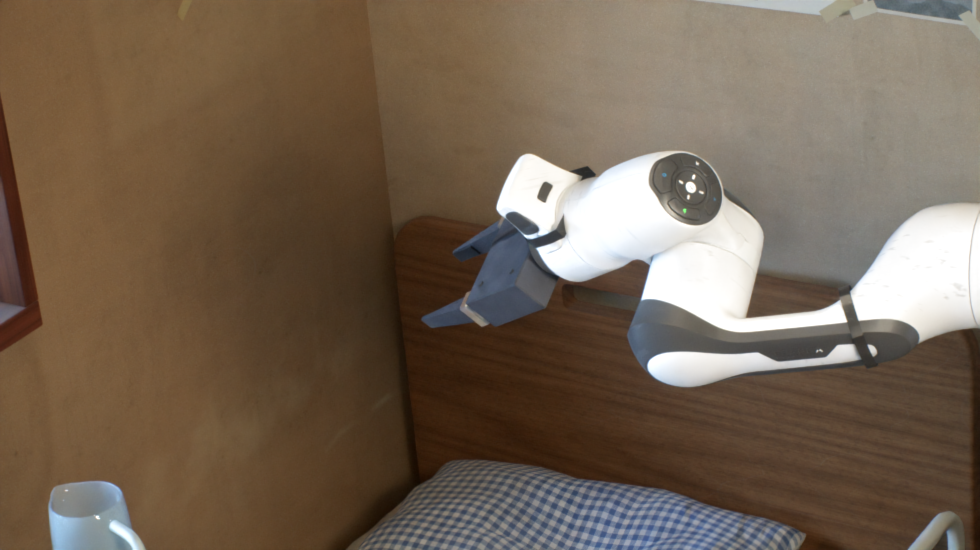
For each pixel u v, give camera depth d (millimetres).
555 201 2321
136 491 3313
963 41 3097
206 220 3344
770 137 3307
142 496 3325
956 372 3222
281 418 3568
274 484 3580
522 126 3519
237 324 3441
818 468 3406
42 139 3041
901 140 3203
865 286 2203
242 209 3407
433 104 3588
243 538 3537
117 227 3189
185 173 3289
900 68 3160
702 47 3305
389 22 3568
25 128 3012
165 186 3258
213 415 3429
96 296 3177
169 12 3206
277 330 3524
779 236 3366
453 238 3581
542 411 3629
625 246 2264
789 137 3291
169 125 3244
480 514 3421
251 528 3550
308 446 3637
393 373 3798
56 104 3052
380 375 3769
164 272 3286
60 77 3050
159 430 3333
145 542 3347
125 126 3169
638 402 3526
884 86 3183
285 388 3564
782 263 3382
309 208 3540
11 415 3077
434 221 3600
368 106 3623
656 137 3405
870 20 3154
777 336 2219
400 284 3673
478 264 3576
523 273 2356
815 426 3379
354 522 3775
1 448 3071
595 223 2270
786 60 3244
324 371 3640
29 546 3147
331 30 3513
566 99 3459
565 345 3553
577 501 3456
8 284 3038
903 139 3201
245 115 3378
